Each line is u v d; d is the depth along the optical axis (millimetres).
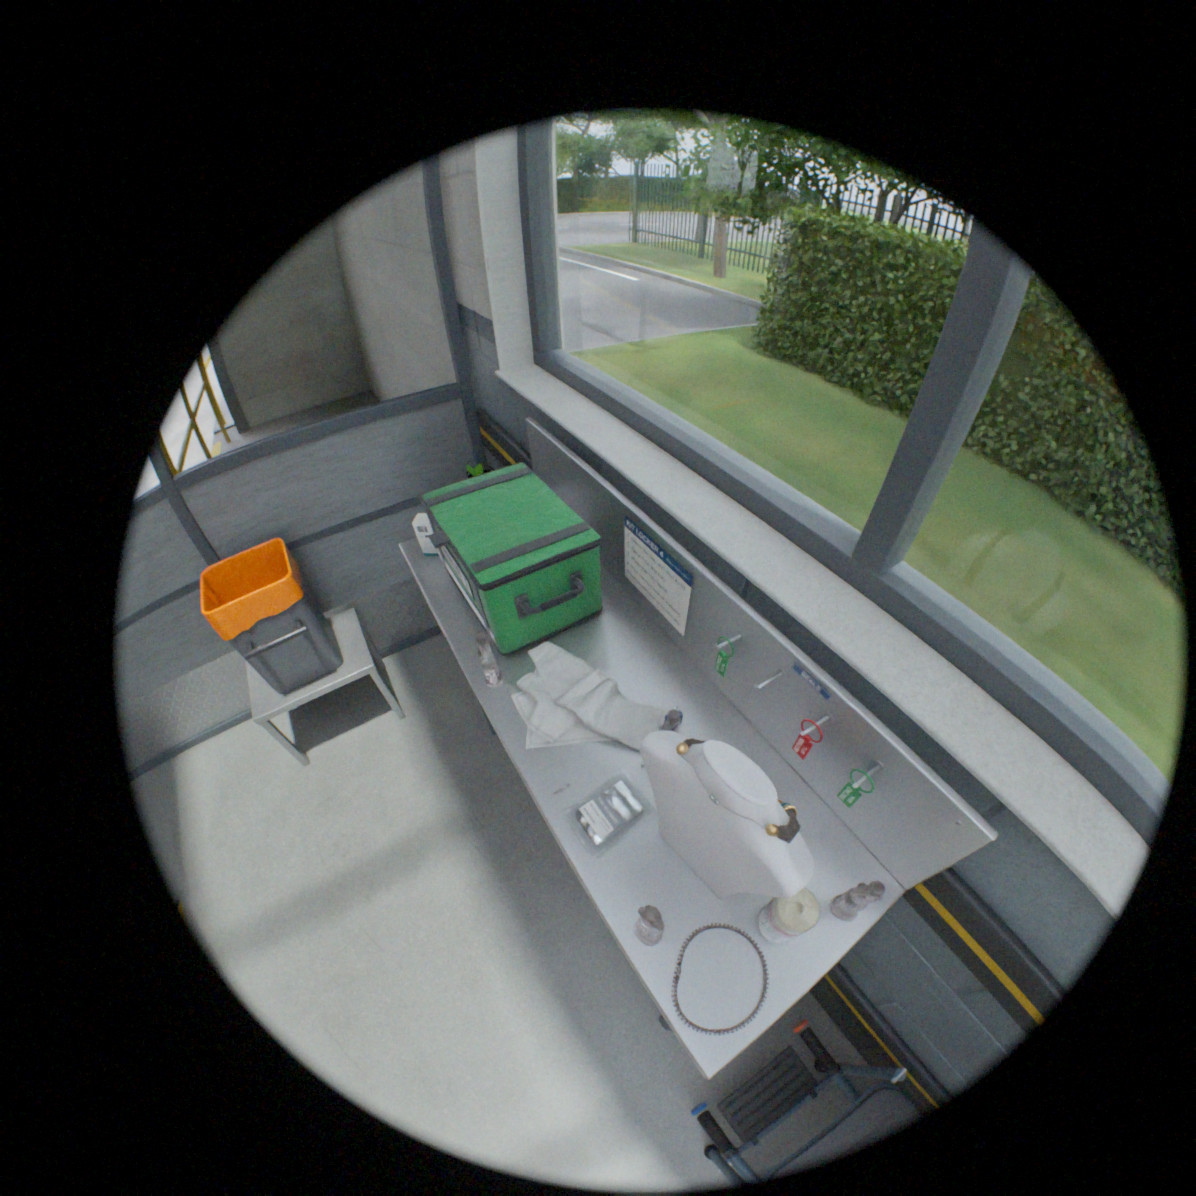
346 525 1513
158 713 1446
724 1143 857
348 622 1637
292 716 1742
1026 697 524
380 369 3025
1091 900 430
